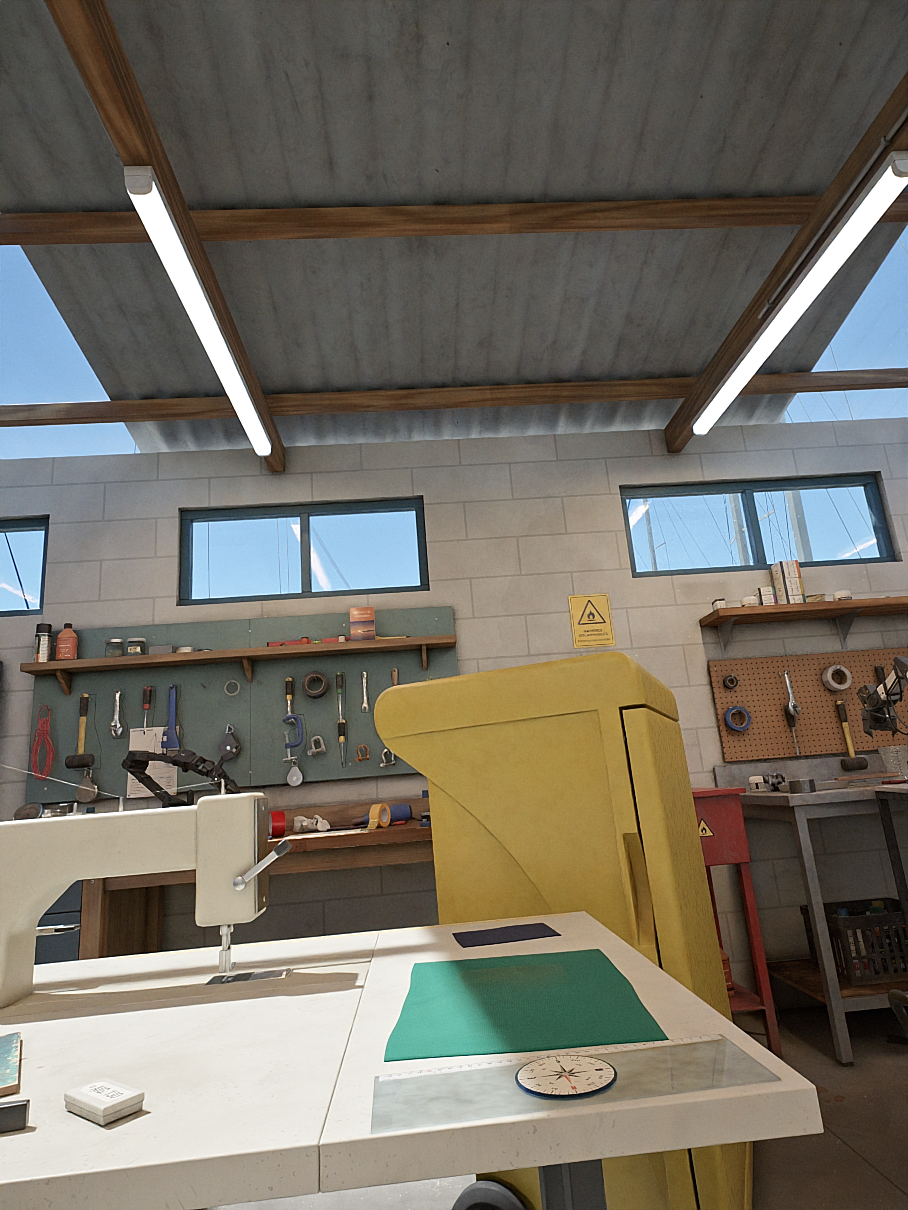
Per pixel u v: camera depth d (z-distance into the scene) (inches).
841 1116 84.03
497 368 134.37
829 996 99.42
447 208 102.73
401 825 108.17
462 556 138.35
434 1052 30.02
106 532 135.73
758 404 149.72
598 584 138.39
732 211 105.30
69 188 97.71
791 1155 76.64
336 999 39.15
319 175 98.72
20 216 98.51
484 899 66.75
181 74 86.23
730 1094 24.25
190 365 127.49
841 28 87.83
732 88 93.31
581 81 90.69
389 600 135.33
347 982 42.47
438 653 131.88
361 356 129.16
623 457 145.63
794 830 105.76
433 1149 23.32
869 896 126.35
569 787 65.22
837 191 86.71
